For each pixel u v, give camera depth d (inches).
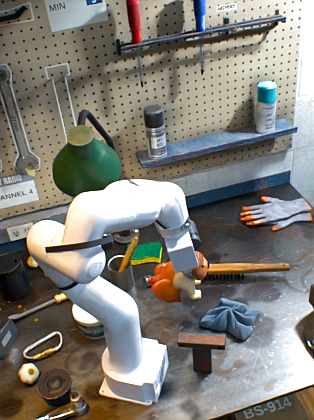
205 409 42.32
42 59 49.37
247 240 59.52
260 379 44.16
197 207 65.83
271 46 55.95
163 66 53.57
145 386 42.09
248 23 51.65
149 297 53.51
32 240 34.90
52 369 45.34
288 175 67.73
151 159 57.00
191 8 50.78
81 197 32.34
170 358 46.90
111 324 38.75
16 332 50.53
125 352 40.91
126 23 49.74
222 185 66.67
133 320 39.22
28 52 48.58
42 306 53.08
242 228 61.43
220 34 53.34
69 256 32.54
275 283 53.42
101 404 43.64
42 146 54.85
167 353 47.39
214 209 65.12
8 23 46.49
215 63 55.16
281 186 67.90
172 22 51.06
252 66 56.72
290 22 54.91
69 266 32.59
